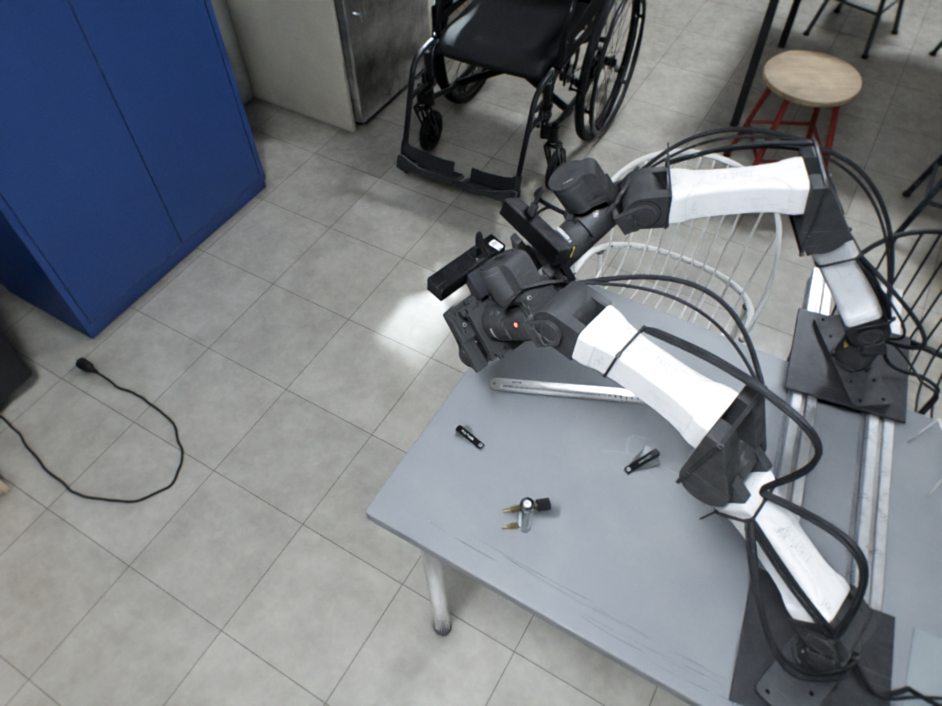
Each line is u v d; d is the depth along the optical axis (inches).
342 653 68.17
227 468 80.64
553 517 44.98
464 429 48.74
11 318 95.26
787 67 95.10
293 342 91.47
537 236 37.81
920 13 136.62
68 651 68.92
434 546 44.03
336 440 82.49
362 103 114.13
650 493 45.79
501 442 48.36
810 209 37.15
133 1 78.13
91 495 79.03
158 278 98.41
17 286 93.24
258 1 107.87
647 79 125.34
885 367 49.04
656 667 39.44
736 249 99.46
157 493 78.97
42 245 80.49
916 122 115.93
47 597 72.19
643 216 39.00
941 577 42.01
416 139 116.60
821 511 44.73
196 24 86.56
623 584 42.28
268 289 97.20
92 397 87.08
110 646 69.11
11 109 71.34
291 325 93.21
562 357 52.58
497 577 42.74
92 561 74.38
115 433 83.85
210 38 89.24
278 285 97.61
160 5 81.23
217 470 80.52
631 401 49.99
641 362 31.59
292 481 79.43
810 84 92.58
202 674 67.34
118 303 93.58
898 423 48.43
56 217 80.61
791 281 95.56
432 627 69.42
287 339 91.80
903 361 49.30
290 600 71.38
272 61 115.94
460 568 43.27
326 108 117.23
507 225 103.63
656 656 39.79
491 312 37.89
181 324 93.82
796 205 37.63
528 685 66.01
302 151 115.49
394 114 120.98
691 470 31.79
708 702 38.29
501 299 35.38
